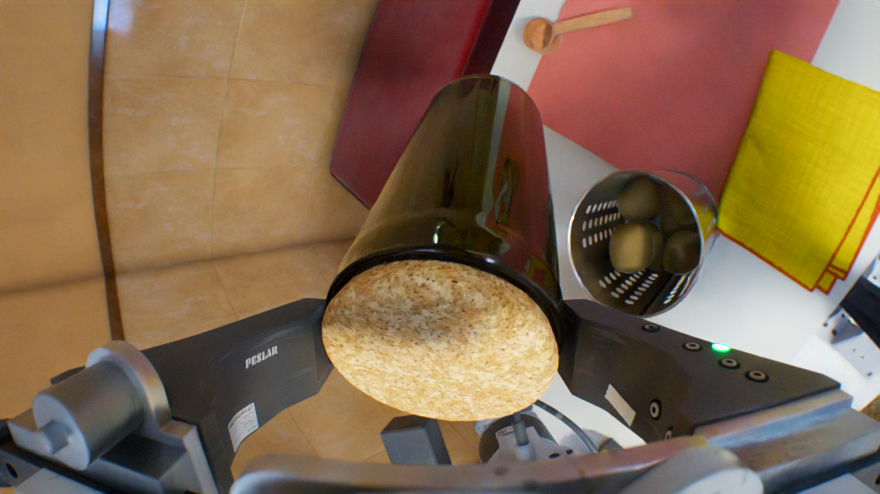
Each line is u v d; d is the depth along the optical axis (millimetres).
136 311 763
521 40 503
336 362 114
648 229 350
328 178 1204
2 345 491
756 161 311
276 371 95
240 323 95
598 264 353
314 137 1076
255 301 980
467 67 745
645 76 390
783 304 310
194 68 712
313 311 110
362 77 964
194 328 813
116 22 523
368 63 941
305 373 104
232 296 959
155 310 796
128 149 695
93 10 471
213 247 1030
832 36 230
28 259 603
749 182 321
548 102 489
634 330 90
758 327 333
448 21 743
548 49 456
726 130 335
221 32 706
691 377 61
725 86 325
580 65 447
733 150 333
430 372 107
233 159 929
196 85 740
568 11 440
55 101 511
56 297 659
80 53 502
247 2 702
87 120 585
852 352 395
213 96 788
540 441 197
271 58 837
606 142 443
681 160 379
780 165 296
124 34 550
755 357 64
